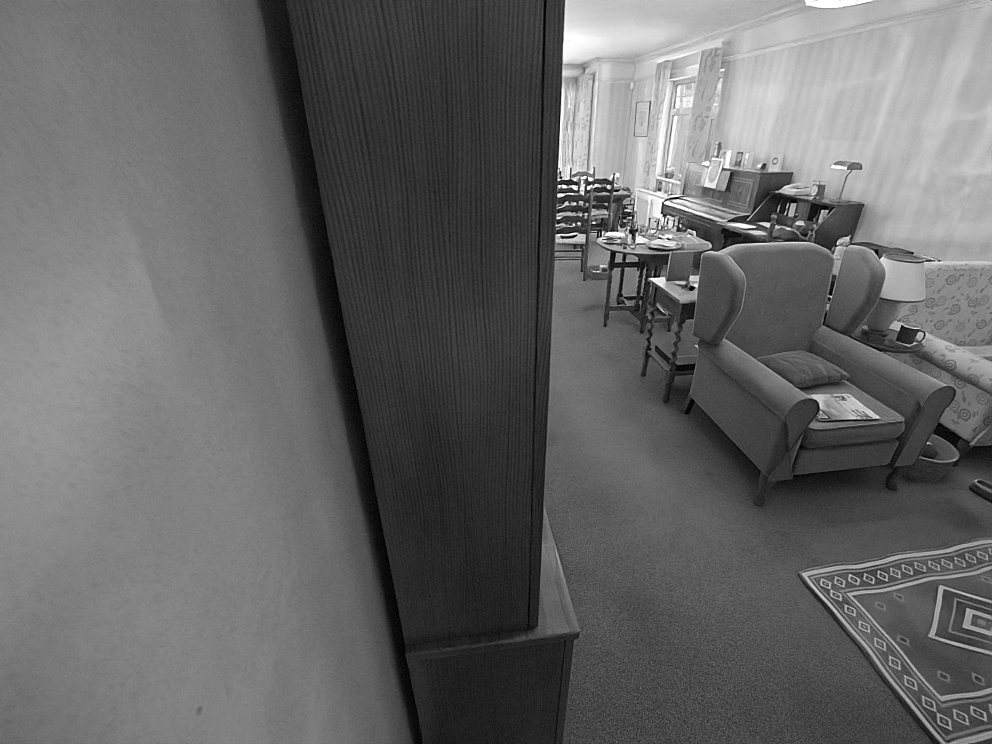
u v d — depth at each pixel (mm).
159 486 233
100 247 203
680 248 3683
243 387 337
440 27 435
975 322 2688
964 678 1443
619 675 1493
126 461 210
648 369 3373
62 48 187
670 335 3910
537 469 711
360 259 528
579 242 5119
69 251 186
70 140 189
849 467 2102
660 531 2026
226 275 322
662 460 2456
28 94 170
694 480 2314
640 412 2871
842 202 3692
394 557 761
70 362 183
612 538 1997
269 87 432
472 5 430
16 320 160
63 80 187
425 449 666
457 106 468
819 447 2014
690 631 1619
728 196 4870
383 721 749
